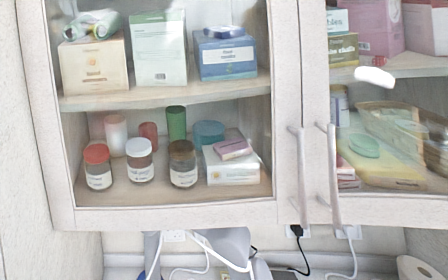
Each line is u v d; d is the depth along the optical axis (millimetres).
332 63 500
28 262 391
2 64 417
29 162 452
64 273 523
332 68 501
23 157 434
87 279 668
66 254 548
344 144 576
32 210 430
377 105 676
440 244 676
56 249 500
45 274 441
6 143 389
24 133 454
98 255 809
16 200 386
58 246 512
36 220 438
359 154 533
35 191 454
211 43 550
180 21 543
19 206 392
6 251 340
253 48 530
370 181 486
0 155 367
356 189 477
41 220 457
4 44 433
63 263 525
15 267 356
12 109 427
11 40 459
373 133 630
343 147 567
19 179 407
